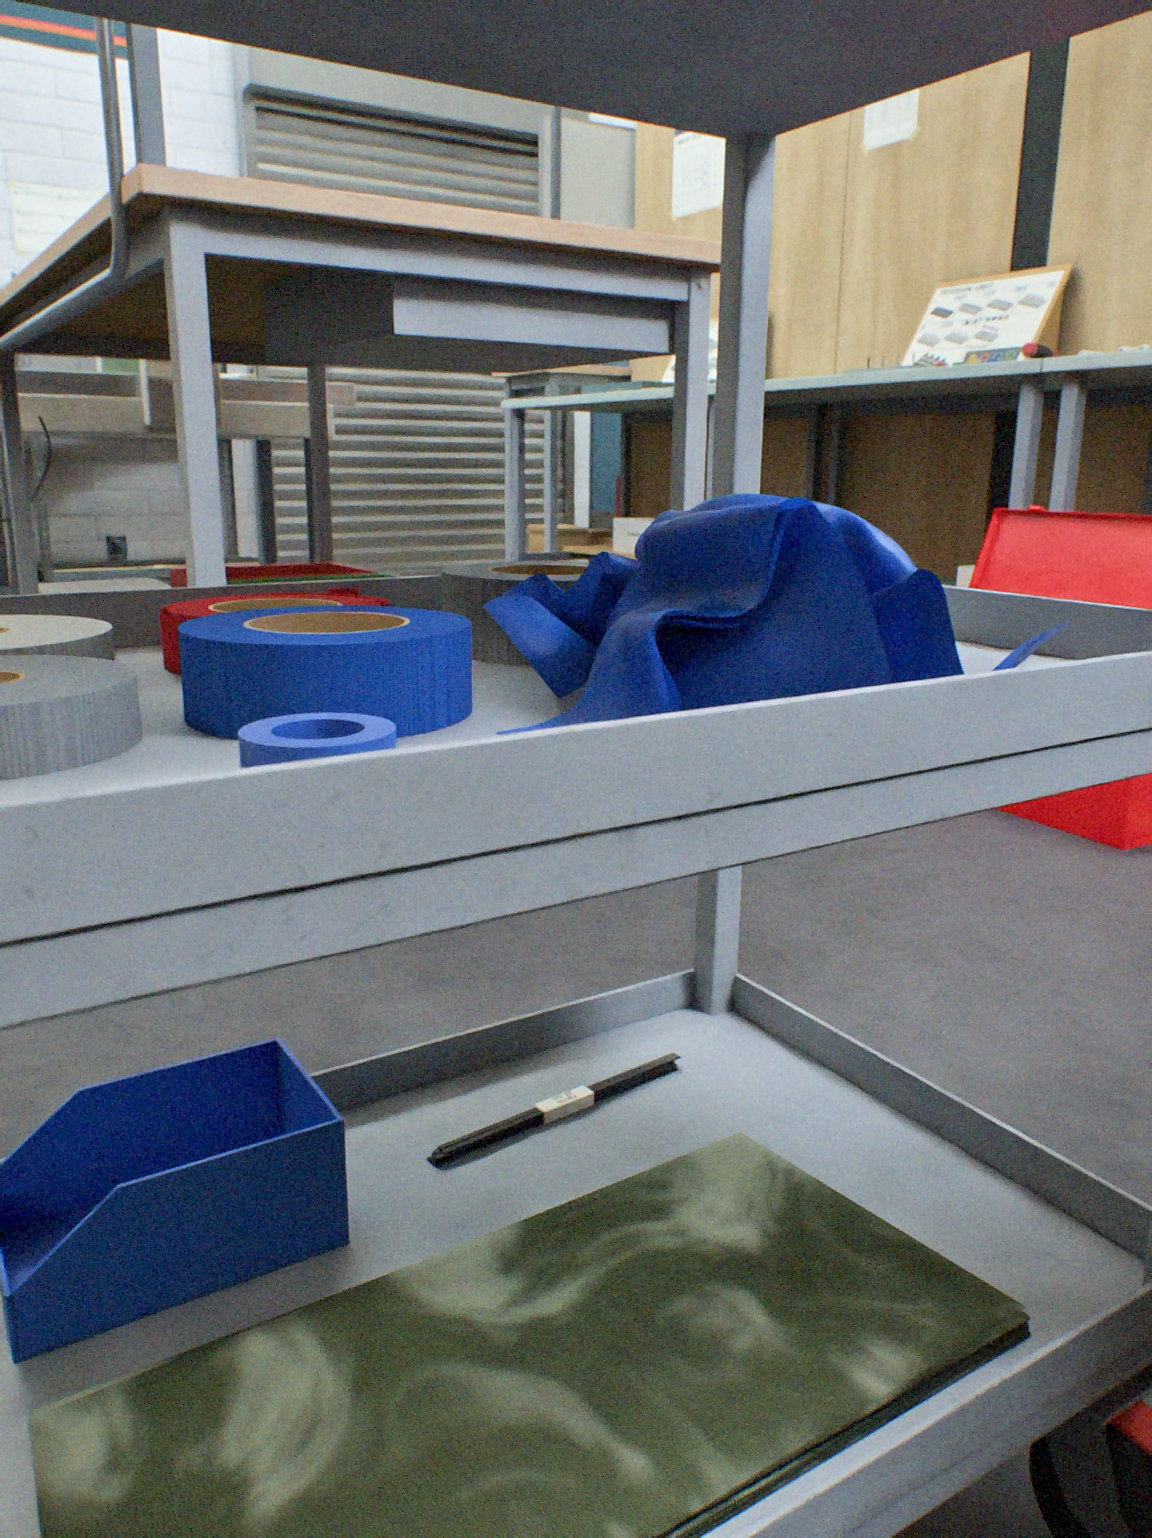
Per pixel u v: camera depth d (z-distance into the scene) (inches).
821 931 58.41
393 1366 20.55
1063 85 117.91
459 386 229.36
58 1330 21.50
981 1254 24.40
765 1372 20.49
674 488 74.03
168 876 10.05
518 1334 21.33
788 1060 32.27
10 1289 22.95
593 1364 20.64
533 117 219.11
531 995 51.12
